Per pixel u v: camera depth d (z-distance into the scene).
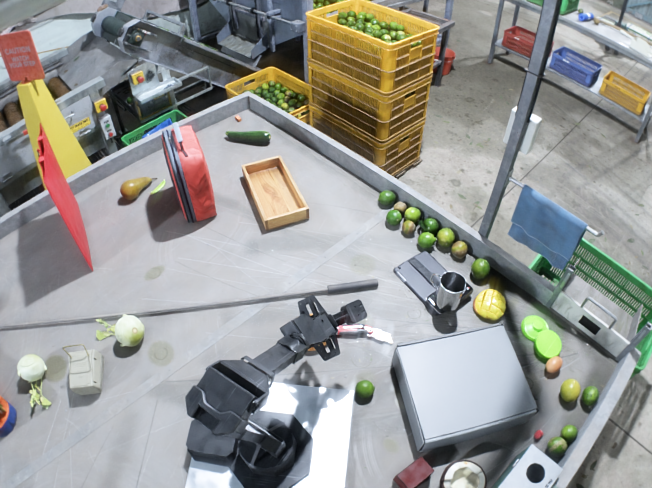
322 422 1.060
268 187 1.617
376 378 1.153
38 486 0.921
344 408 1.084
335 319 1.014
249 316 1.281
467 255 1.418
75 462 0.978
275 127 1.884
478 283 1.345
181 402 1.108
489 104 3.338
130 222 1.533
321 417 1.069
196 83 3.401
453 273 1.222
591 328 1.182
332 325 0.965
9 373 1.132
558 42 4.370
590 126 3.208
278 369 0.754
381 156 2.472
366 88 2.228
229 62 2.931
